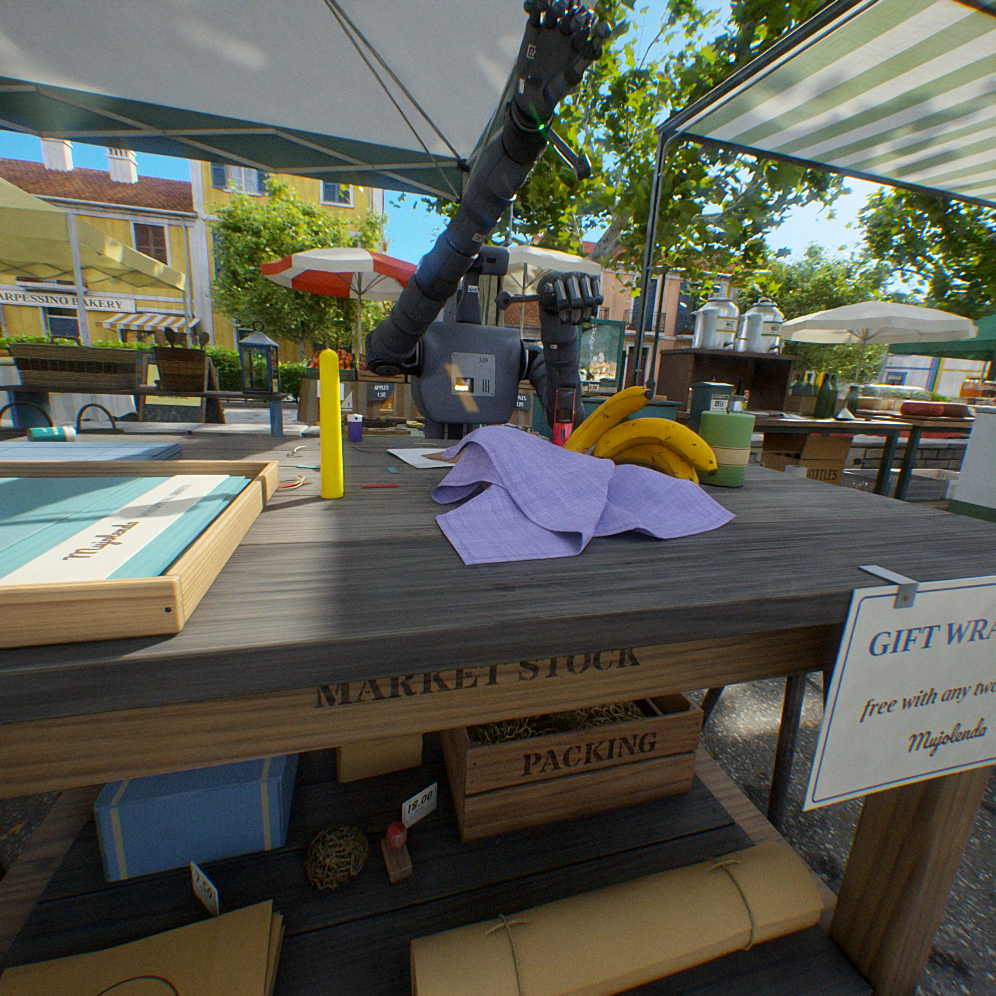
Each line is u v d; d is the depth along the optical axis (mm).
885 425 2671
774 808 1003
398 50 2027
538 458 508
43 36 1946
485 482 521
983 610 375
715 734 1287
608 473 497
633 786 769
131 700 218
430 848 698
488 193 779
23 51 2010
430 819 743
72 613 216
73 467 459
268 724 301
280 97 2271
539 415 2484
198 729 289
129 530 318
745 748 1242
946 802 498
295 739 308
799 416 2612
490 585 306
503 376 1315
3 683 202
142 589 222
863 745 374
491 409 1307
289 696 300
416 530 405
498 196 781
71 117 2235
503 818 710
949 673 383
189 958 526
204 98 2267
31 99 2181
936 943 821
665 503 481
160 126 2327
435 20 1776
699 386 2202
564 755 714
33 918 586
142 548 291
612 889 578
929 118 2332
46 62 2062
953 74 1980
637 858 700
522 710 352
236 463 497
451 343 1253
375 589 292
